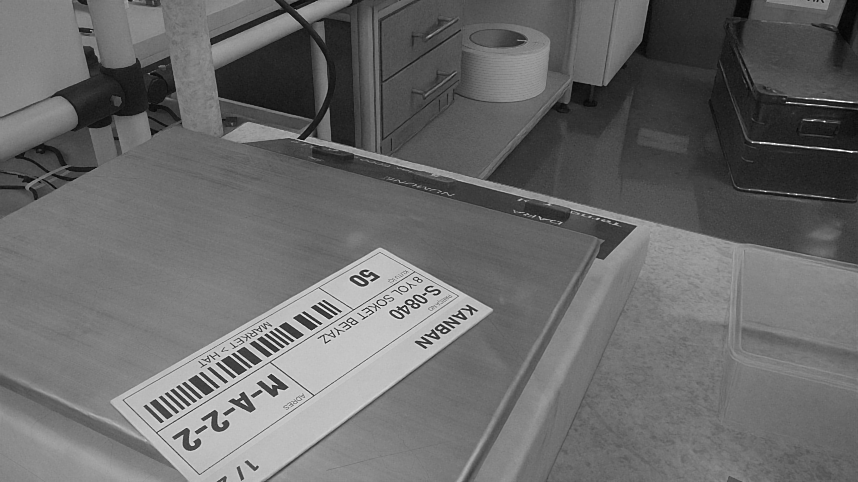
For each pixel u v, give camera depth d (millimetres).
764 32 2817
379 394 300
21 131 552
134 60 631
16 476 346
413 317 340
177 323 337
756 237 2269
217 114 749
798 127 2352
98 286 359
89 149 1458
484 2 3017
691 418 442
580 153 2719
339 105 1608
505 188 668
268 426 285
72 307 345
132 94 635
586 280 407
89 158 1427
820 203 2447
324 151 590
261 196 432
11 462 340
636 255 486
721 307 531
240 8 1221
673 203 2431
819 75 2451
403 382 308
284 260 379
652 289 547
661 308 529
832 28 2863
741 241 2249
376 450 278
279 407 293
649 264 573
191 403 294
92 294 353
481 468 300
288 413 290
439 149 2371
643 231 525
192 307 347
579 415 442
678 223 2328
